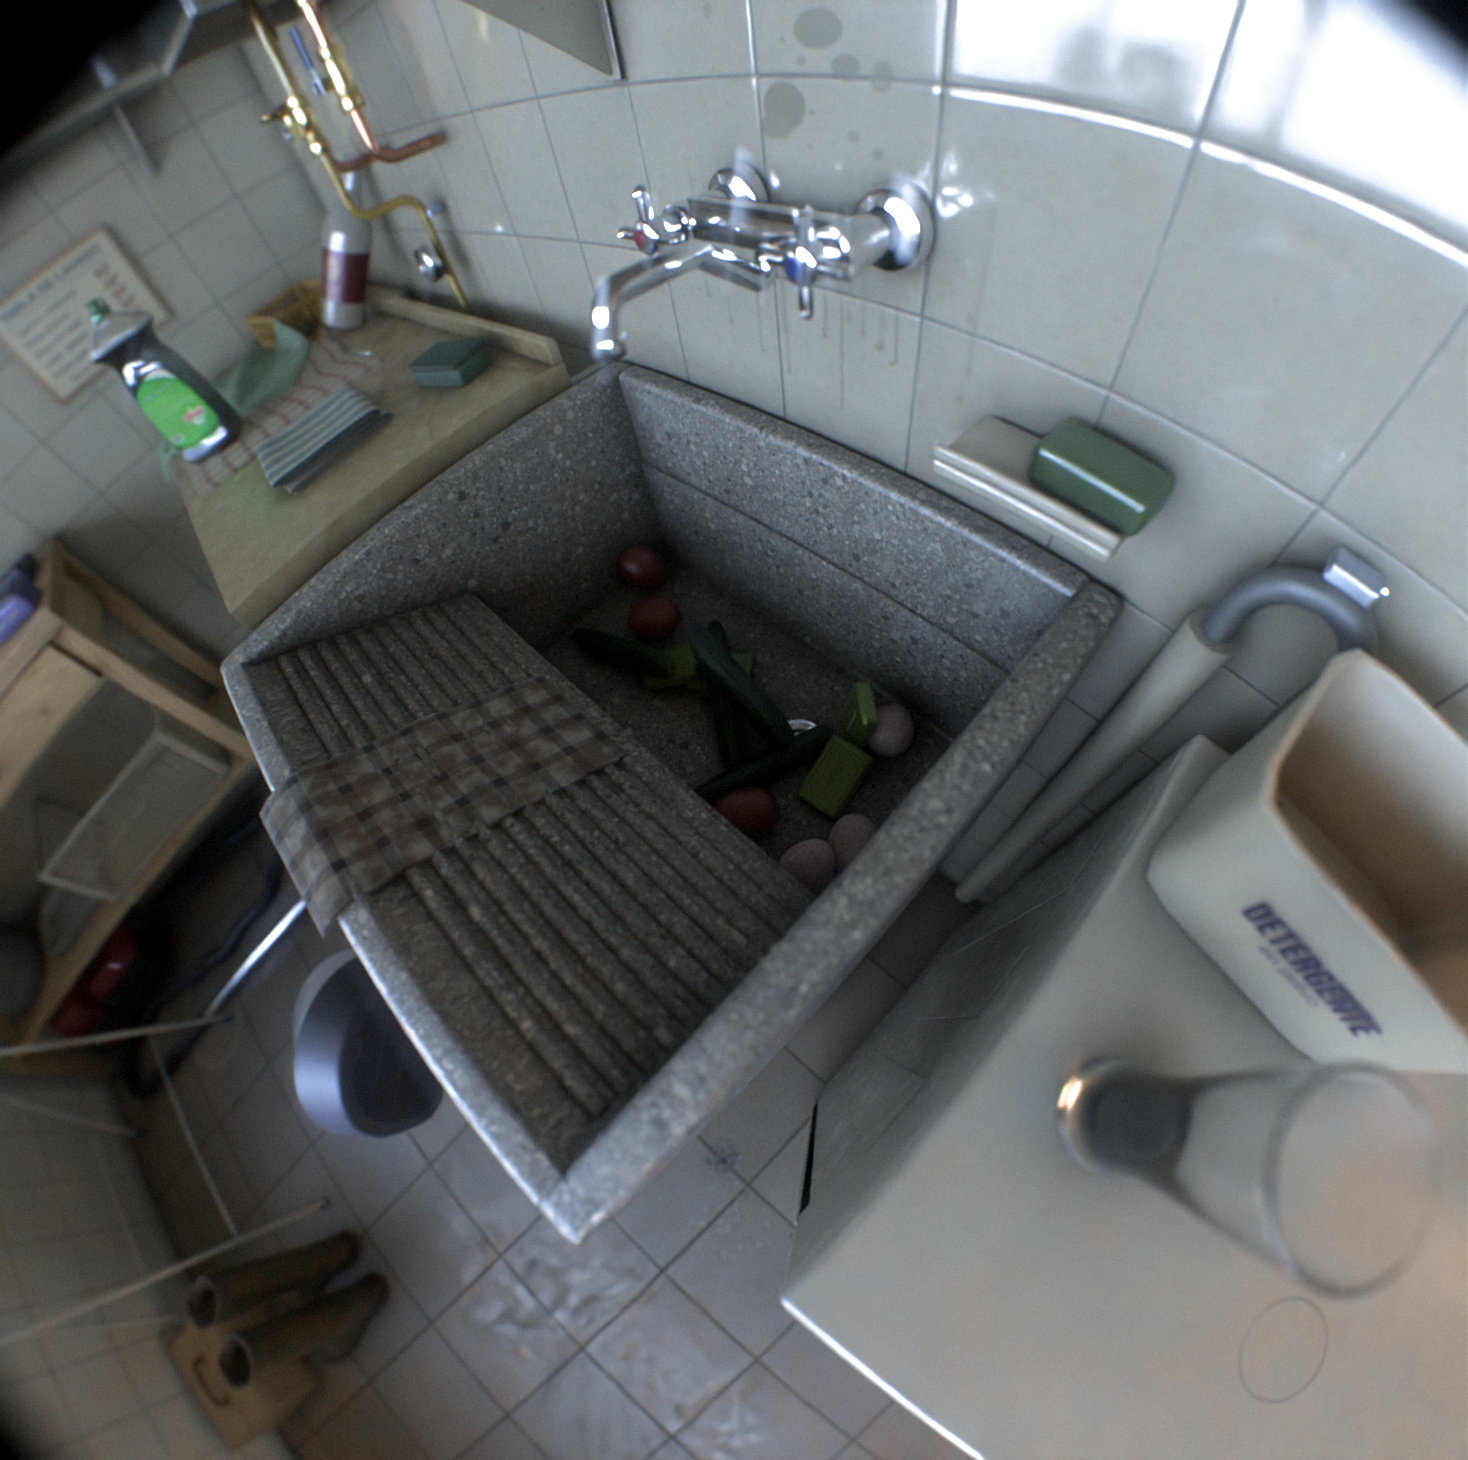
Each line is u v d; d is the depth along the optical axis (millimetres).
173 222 566
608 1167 280
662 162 351
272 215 683
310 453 526
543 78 325
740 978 399
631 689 762
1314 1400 193
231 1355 593
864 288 355
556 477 627
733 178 318
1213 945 294
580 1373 842
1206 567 342
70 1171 817
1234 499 293
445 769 448
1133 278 238
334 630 526
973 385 366
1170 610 389
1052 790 608
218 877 1320
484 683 538
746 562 727
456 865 400
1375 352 180
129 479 780
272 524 518
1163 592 383
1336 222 152
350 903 350
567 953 379
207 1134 1037
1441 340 154
